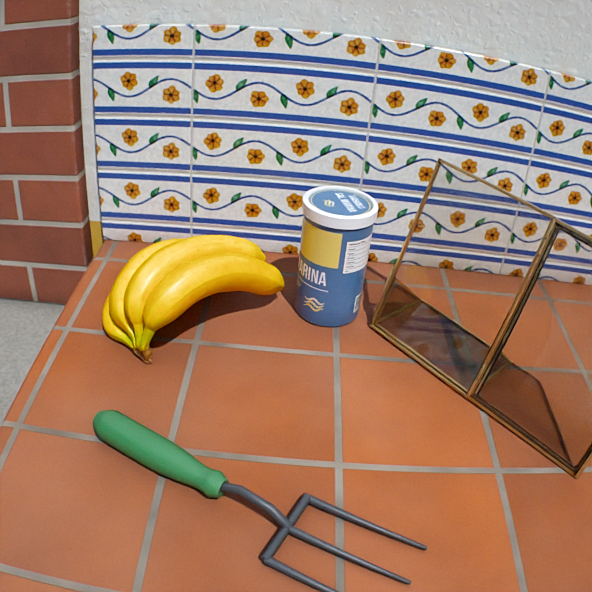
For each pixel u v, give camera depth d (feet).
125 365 1.749
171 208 2.266
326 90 1.967
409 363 1.873
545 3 1.741
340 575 1.228
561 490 1.456
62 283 2.426
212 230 2.320
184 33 1.850
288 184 2.191
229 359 1.819
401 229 2.284
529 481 1.483
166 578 1.179
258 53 1.893
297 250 2.361
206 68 1.928
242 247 1.934
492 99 1.944
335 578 1.221
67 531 1.240
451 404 1.727
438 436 1.614
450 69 1.891
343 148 2.096
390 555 1.280
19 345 2.247
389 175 2.151
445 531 1.343
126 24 1.845
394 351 1.918
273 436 1.573
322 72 1.927
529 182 2.128
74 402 1.595
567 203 2.168
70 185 2.147
